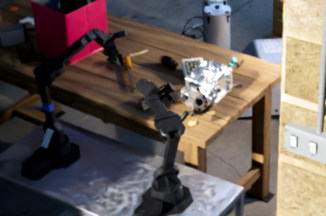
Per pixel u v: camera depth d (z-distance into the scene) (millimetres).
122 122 3860
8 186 4554
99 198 3401
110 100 3811
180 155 4780
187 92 3690
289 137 2816
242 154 4778
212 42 4836
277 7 5620
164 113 3140
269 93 4102
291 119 2835
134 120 3718
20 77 4066
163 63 4052
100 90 3888
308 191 2945
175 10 6418
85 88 3906
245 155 4770
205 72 3741
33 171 3494
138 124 3800
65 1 4291
